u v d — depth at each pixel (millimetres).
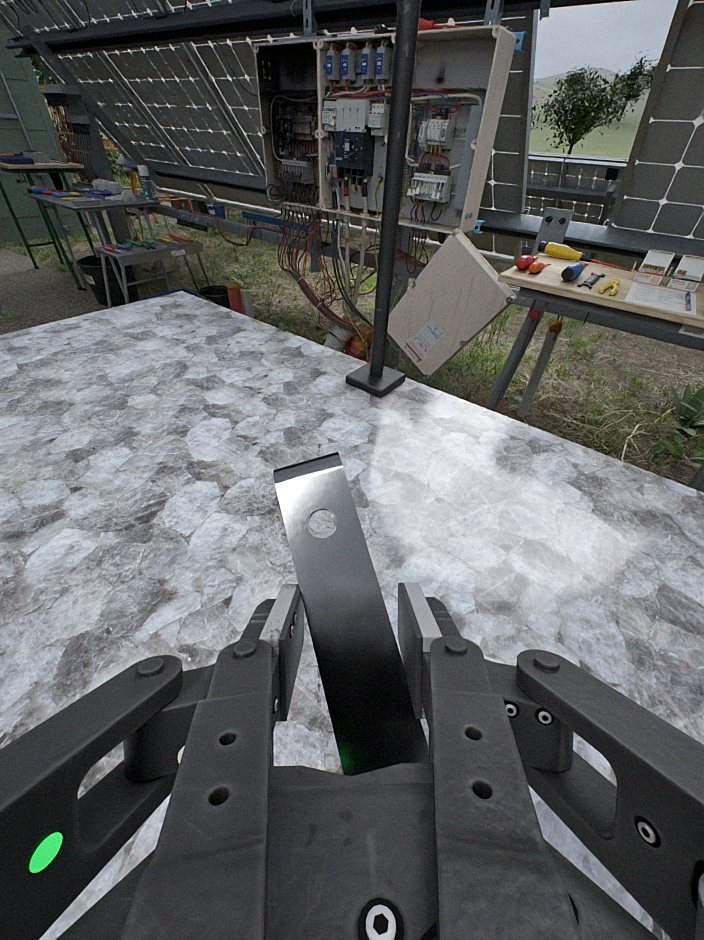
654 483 380
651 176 1549
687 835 53
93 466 357
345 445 401
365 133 1459
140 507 322
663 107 1339
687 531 333
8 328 2562
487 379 2287
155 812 180
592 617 267
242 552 293
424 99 1334
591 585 287
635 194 1642
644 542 321
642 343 2940
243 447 390
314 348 579
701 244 1624
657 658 248
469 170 1349
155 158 3501
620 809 61
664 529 334
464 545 309
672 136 1398
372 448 400
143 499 329
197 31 1976
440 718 59
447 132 1351
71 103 2871
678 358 2755
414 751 107
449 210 1528
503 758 52
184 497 334
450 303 1557
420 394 490
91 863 62
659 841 56
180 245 2536
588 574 294
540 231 1456
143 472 355
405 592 119
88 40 2495
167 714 75
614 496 363
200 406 443
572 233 1844
